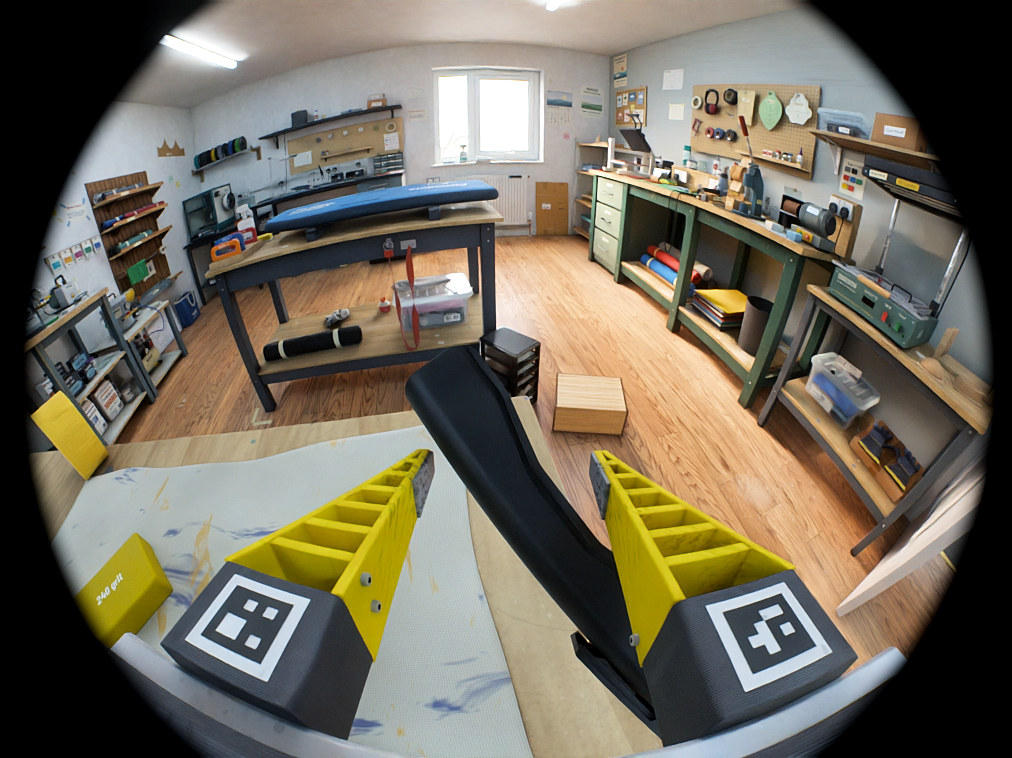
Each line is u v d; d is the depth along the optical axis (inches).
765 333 54.55
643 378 71.33
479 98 120.22
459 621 7.21
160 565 6.46
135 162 56.56
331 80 94.41
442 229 51.09
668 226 105.00
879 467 32.50
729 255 86.28
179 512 8.39
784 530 40.26
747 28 43.58
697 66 67.35
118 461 9.52
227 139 93.43
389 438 12.10
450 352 3.94
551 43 98.40
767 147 57.81
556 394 58.48
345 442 11.86
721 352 69.15
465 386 3.82
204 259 114.62
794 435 56.12
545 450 11.82
